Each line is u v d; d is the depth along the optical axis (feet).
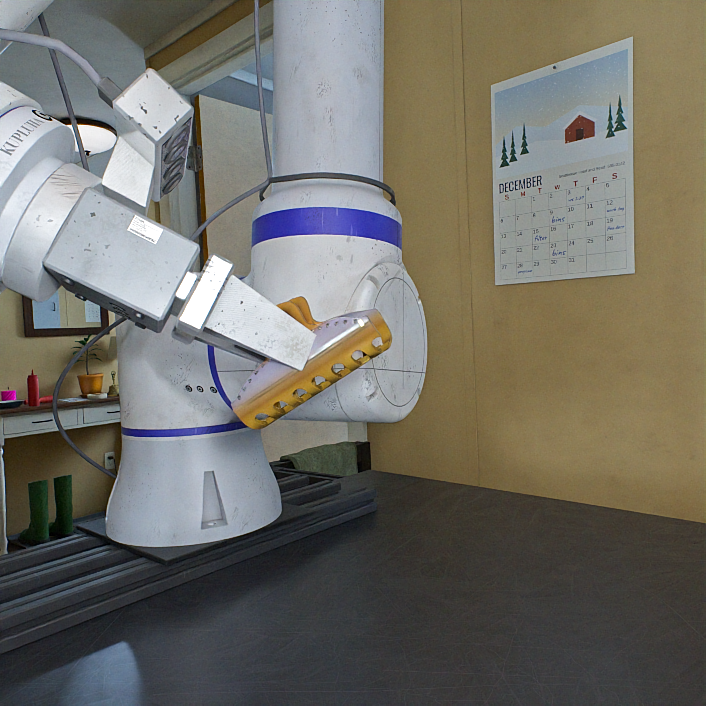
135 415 2.178
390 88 4.985
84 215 0.869
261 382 1.040
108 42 7.236
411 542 2.351
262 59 7.801
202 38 6.650
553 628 1.649
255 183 7.885
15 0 1.059
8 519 12.134
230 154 7.627
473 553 2.210
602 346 3.948
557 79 4.048
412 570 2.078
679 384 3.661
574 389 4.085
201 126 7.348
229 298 0.917
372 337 0.985
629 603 1.779
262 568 2.159
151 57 7.347
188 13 6.664
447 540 2.357
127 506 2.145
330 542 2.392
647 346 3.768
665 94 3.638
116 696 1.433
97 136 9.710
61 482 11.757
